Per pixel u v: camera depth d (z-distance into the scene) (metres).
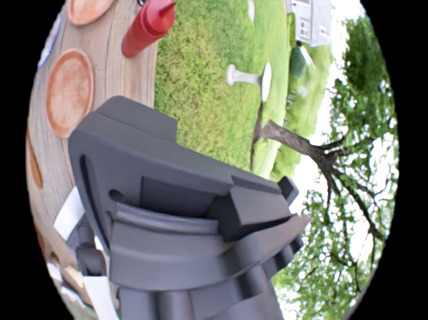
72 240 0.104
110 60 0.161
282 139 4.646
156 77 0.894
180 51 0.984
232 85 1.967
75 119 0.120
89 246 0.128
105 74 0.163
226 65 1.679
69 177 0.122
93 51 0.114
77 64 0.087
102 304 0.057
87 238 0.133
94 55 0.121
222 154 2.448
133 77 0.227
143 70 0.242
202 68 1.326
